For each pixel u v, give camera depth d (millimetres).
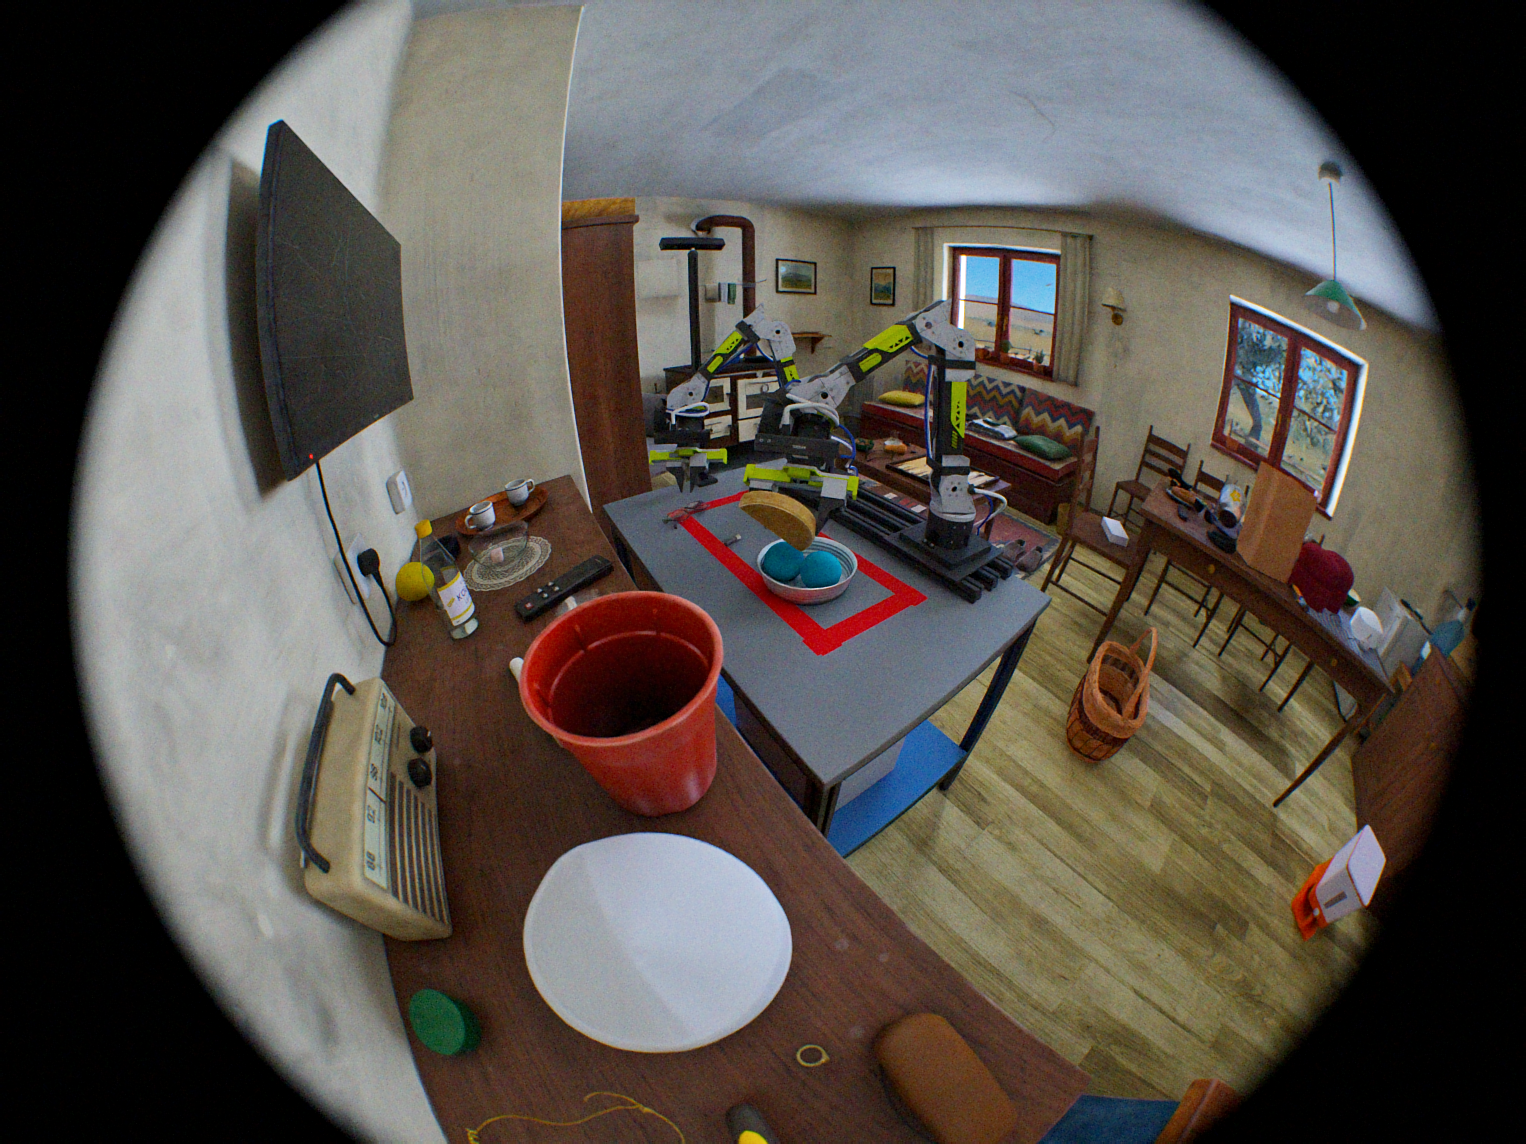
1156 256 1459
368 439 560
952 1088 95
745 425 3411
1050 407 2738
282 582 233
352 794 172
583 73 641
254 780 103
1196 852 653
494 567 705
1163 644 1536
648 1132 78
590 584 656
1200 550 951
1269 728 897
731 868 239
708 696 296
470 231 619
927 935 740
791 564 740
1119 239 1631
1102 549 1454
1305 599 579
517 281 780
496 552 695
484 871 259
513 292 791
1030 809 1011
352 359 349
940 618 691
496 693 454
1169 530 1034
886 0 327
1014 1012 480
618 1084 114
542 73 400
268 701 162
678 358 3498
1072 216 1840
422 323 673
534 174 621
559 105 509
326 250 188
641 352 3278
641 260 2831
